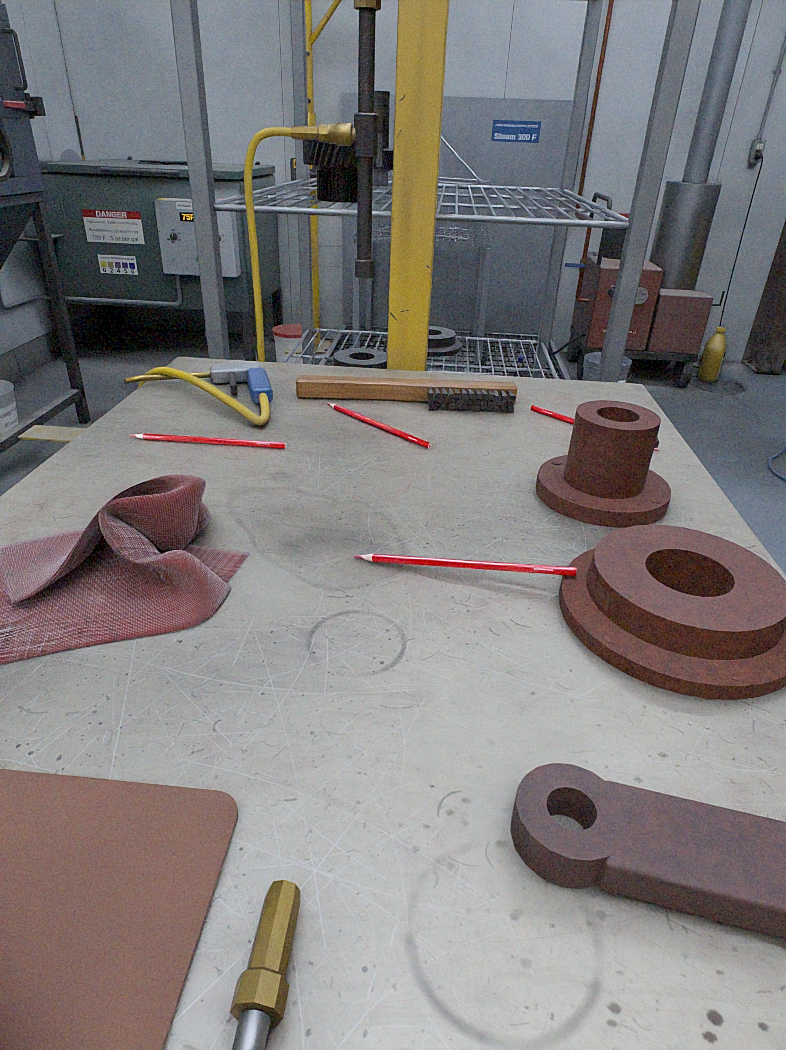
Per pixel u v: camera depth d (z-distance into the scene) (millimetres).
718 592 484
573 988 272
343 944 284
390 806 343
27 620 459
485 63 3477
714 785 360
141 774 355
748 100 3456
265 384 839
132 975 267
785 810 348
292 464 691
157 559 467
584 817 332
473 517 606
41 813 329
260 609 480
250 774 357
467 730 388
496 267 3946
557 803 336
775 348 3850
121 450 707
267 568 525
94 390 3329
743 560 484
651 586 451
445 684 420
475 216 1002
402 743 378
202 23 3499
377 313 4148
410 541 567
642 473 608
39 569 502
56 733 377
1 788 340
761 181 3636
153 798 338
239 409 781
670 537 509
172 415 797
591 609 466
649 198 954
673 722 399
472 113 3560
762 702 416
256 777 355
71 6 3513
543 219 995
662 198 3720
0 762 358
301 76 1562
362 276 956
